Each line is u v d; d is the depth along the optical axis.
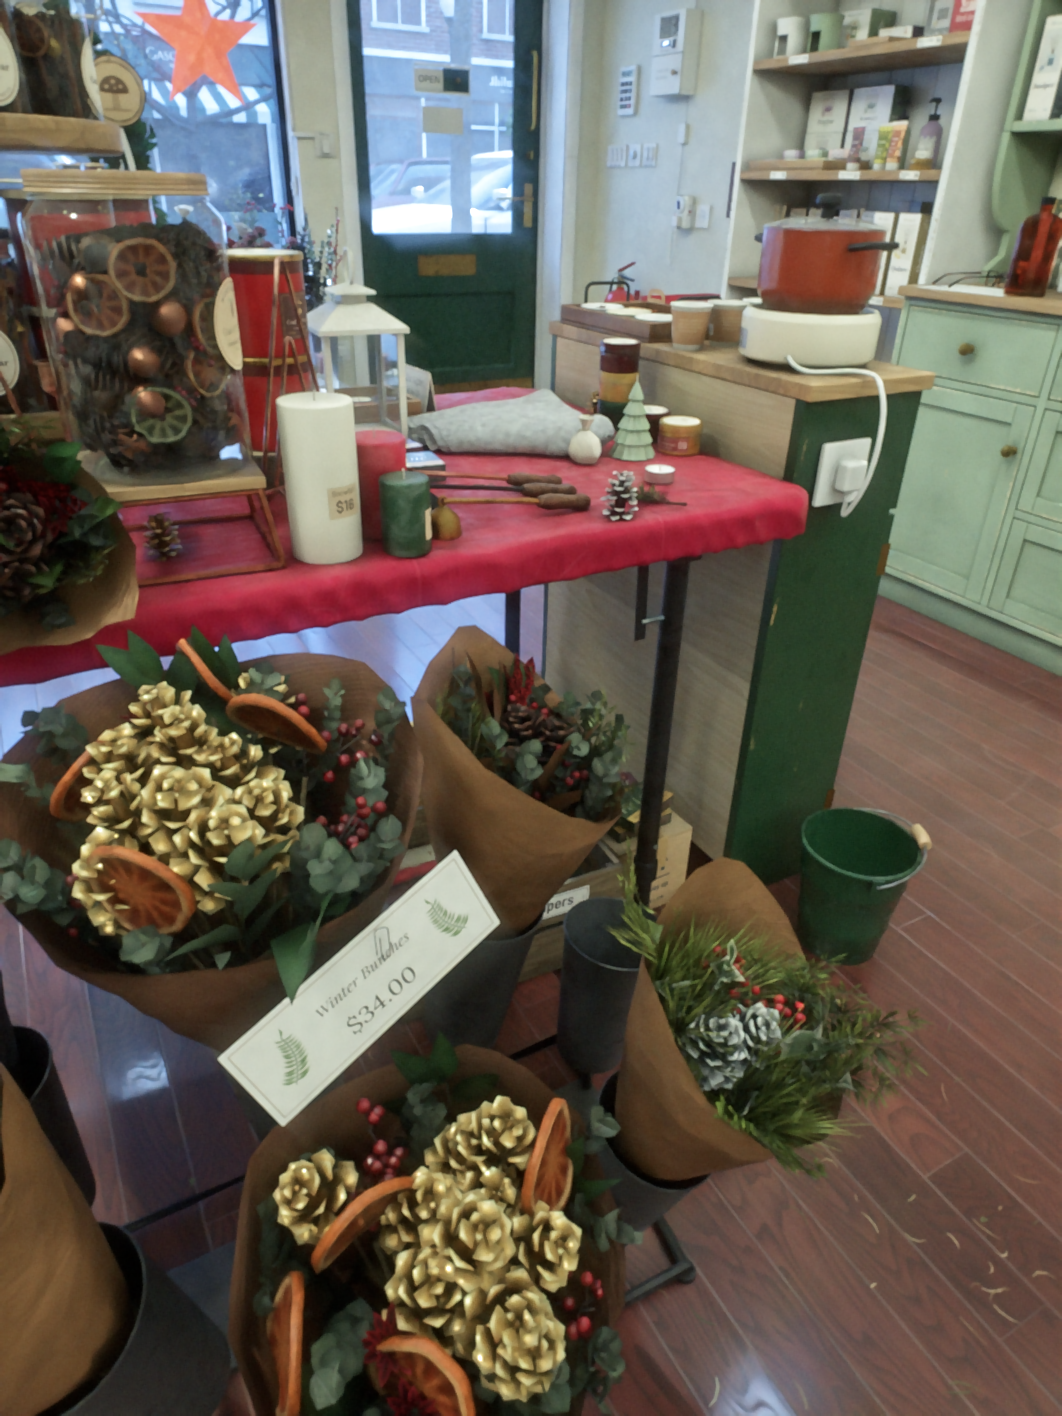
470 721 0.884
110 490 0.791
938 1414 0.916
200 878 0.544
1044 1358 0.963
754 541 1.117
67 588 0.778
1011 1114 1.218
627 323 1.444
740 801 1.461
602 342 1.357
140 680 0.709
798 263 1.159
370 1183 0.604
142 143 3.226
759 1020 0.762
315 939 0.579
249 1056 0.553
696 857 1.676
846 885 1.353
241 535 0.958
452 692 0.967
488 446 1.256
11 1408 0.541
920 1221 1.089
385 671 2.291
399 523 0.891
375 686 0.728
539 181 4.345
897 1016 1.360
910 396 1.241
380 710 0.694
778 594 1.288
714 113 3.536
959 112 2.333
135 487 0.800
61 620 0.719
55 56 0.924
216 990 0.573
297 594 0.856
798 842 1.596
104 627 0.785
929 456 2.505
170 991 0.559
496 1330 0.503
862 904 1.363
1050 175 2.476
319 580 0.865
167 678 0.721
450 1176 0.592
